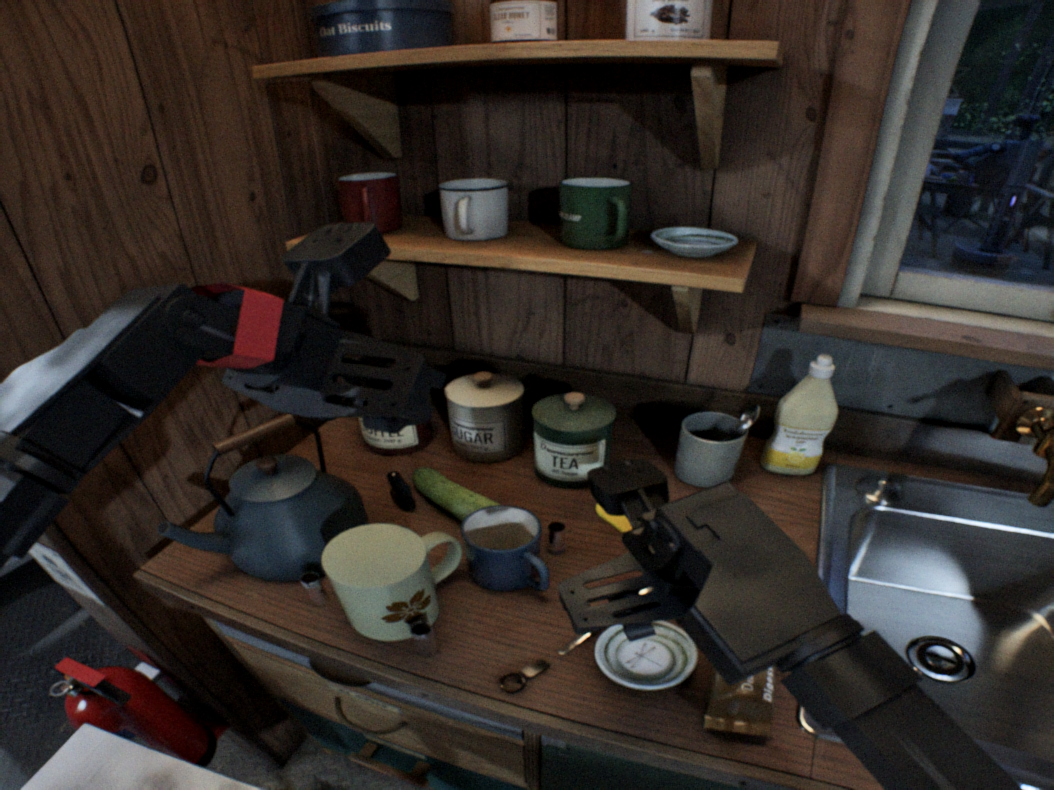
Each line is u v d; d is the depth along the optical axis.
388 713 0.787
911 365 0.780
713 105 0.578
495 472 0.874
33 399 0.219
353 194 0.770
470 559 0.651
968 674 0.676
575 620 0.387
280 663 0.811
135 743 0.520
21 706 1.284
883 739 0.218
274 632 0.614
